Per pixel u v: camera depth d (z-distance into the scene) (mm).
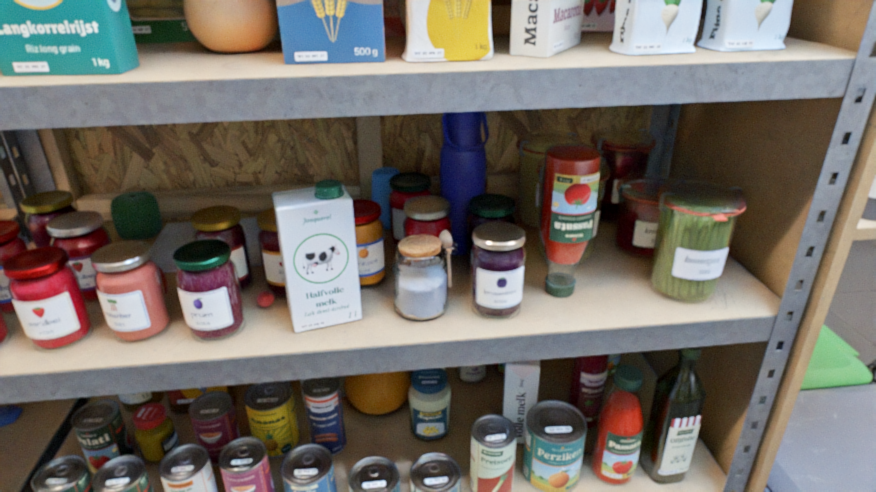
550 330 775
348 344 752
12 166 1024
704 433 1093
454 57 646
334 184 718
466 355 770
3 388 712
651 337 792
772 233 869
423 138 1133
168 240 1017
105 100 574
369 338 763
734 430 997
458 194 912
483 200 868
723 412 1026
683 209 766
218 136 1087
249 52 721
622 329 780
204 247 742
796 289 806
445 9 625
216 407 1016
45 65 593
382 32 633
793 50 690
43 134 1014
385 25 828
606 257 953
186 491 887
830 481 992
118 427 1007
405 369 769
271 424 1014
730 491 976
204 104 587
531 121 1143
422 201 868
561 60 648
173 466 901
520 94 619
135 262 715
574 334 774
